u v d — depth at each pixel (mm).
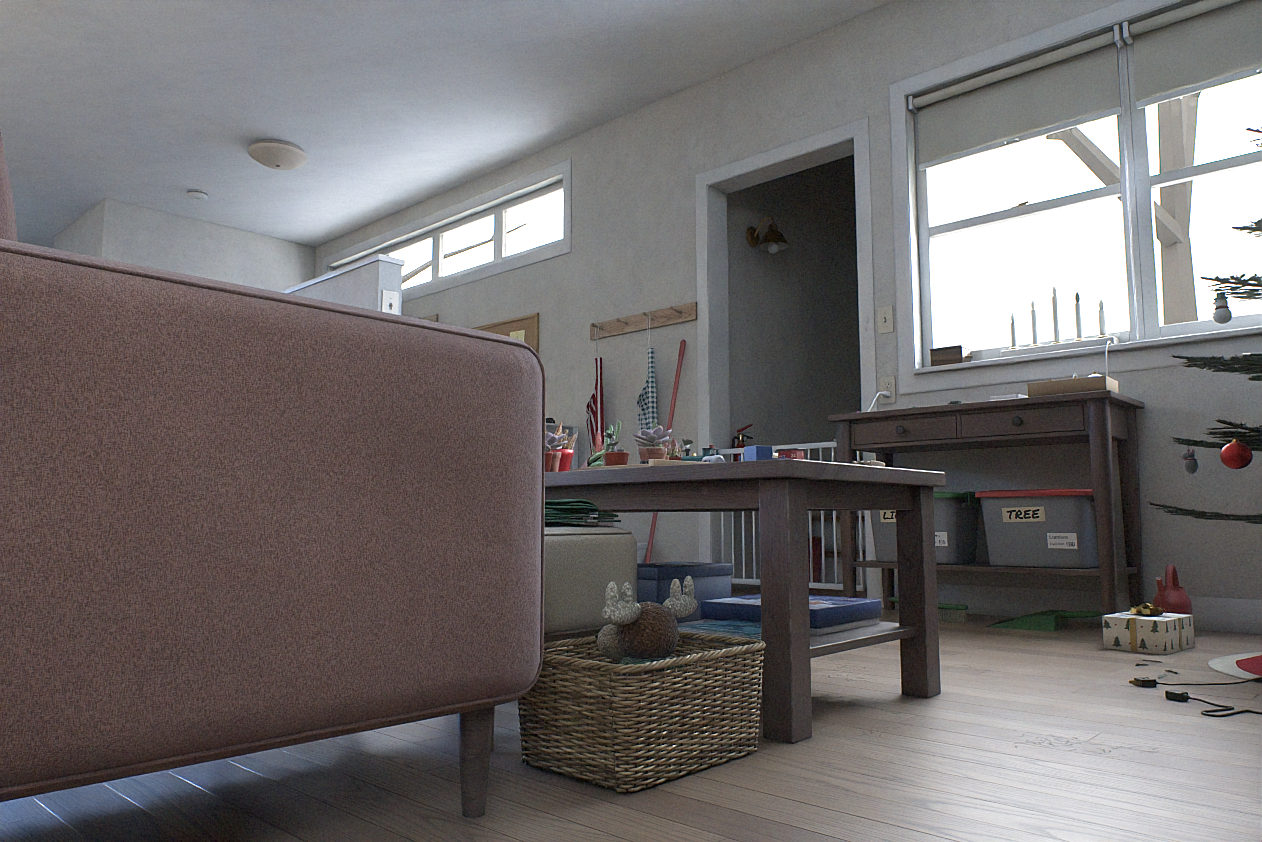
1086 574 2791
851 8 3904
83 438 753
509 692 1081
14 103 4782
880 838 1006
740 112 4368
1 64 4373
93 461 757
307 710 881
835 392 5493
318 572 897
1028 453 3307
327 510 910
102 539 757
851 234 5794
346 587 918
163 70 4434
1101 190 3271
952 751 1383
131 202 6273
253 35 4115
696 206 4506
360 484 940
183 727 793
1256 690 1871
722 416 4424
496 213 5775
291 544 879
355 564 927
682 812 1097
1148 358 3053
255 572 849
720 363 4444
